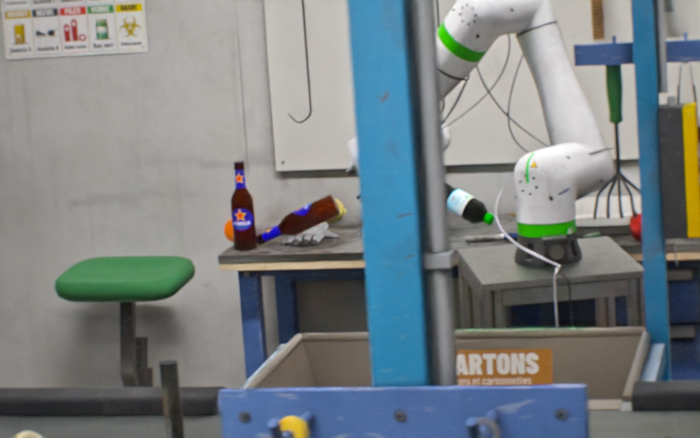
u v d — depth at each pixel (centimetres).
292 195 567.5
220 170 570.6
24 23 574.7
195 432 339.9
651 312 370.7
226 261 525.1
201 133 569.8
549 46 484.0
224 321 578.4
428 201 142.4
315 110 559.8
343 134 559.3
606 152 483.9
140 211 577.8
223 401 146.2
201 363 582.2
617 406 326.9
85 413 343.8
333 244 529.2
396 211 141.6
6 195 585.5
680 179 363.5
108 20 569.3
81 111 576.1
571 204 470.4
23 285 589.5
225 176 570.6
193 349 581.9
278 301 566.4
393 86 140.0
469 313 494.6
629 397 330.6
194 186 573.0
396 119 140.4
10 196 585.3
